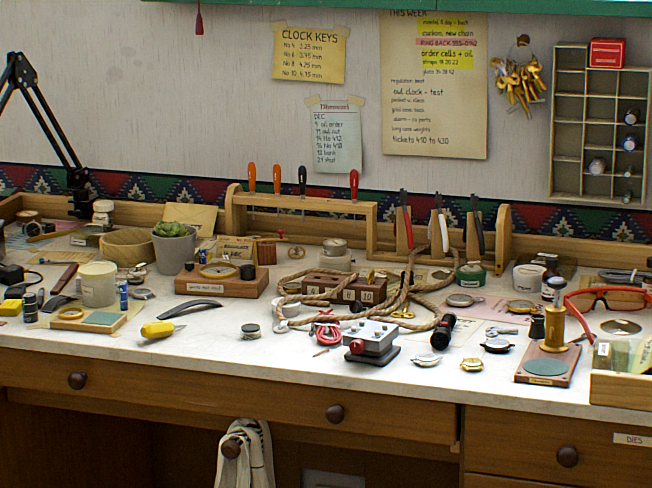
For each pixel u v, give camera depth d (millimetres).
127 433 2920
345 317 2295
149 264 2641
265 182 2783
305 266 2614
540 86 2476
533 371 2080
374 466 2884
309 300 2376
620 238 2577
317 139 2714
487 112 2586
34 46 2861
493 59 2508
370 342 2121
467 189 2646
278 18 2665
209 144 2798
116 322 2306
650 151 2508
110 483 2861
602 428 2005
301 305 2410
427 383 2077
